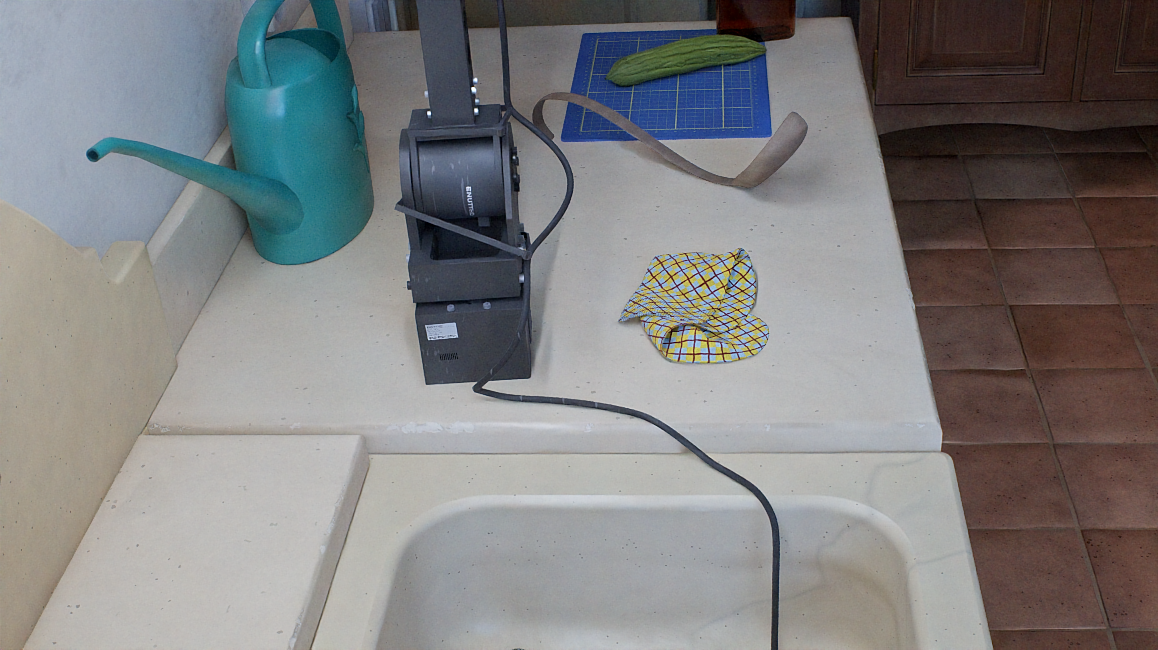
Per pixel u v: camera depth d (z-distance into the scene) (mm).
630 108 1531
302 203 1262
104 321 1022
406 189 1064
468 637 1079
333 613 944
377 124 1546
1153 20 3144
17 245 895
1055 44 3193
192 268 1216
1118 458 2383
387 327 1198
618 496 1028
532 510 1033
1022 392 2556
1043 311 2771
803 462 1046
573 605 1075
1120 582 2137
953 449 2433
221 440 1058
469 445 1084
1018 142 3395
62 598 923
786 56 1632
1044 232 3029
